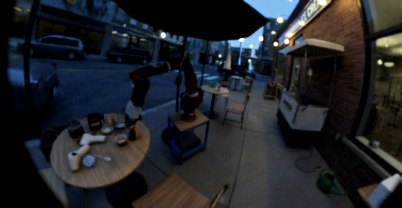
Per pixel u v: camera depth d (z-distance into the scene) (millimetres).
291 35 3546
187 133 1174
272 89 4094
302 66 2466
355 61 712
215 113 2324
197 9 1516
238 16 1204
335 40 1157
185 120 988
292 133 1182
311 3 1874
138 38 11757
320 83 1508
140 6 1005
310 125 1093
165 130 1295
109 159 204
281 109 1932
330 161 583
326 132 943
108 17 6798
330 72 1250
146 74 593
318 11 1591
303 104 1210
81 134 194
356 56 698
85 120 301
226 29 1841
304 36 2463
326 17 1378
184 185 364
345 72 890
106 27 6863
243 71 10576
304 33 2462
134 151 340
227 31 1896
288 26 4065
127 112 421
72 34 4190
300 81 2443
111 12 6967
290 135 1188
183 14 1589
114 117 465
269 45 20657
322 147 873
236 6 924
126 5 858
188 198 277
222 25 1766
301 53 2147
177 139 1006
